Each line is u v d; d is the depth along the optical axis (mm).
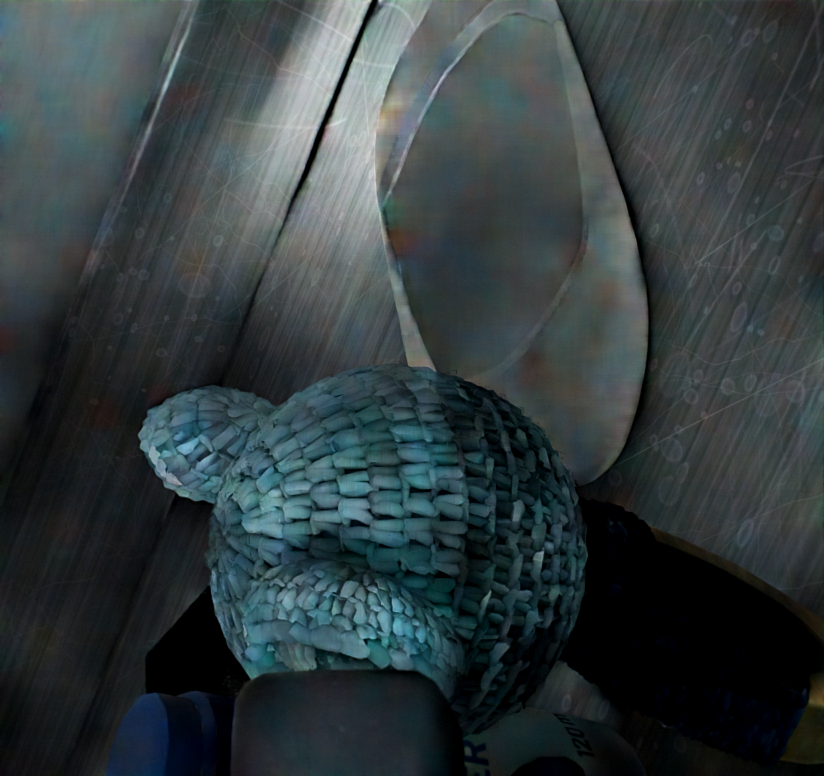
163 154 562
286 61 568
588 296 406
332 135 574
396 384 256
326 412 252
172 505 610
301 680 103
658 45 418
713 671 263
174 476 277
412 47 527
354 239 538
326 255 553
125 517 604
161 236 572
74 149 570
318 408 253
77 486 592
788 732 265
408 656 221
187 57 554
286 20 563
